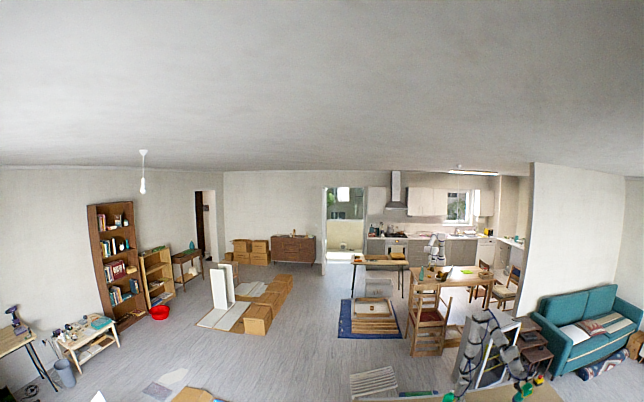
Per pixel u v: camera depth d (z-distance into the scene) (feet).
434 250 12.993
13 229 5.018
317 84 2.801
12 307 4.298
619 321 6.245
